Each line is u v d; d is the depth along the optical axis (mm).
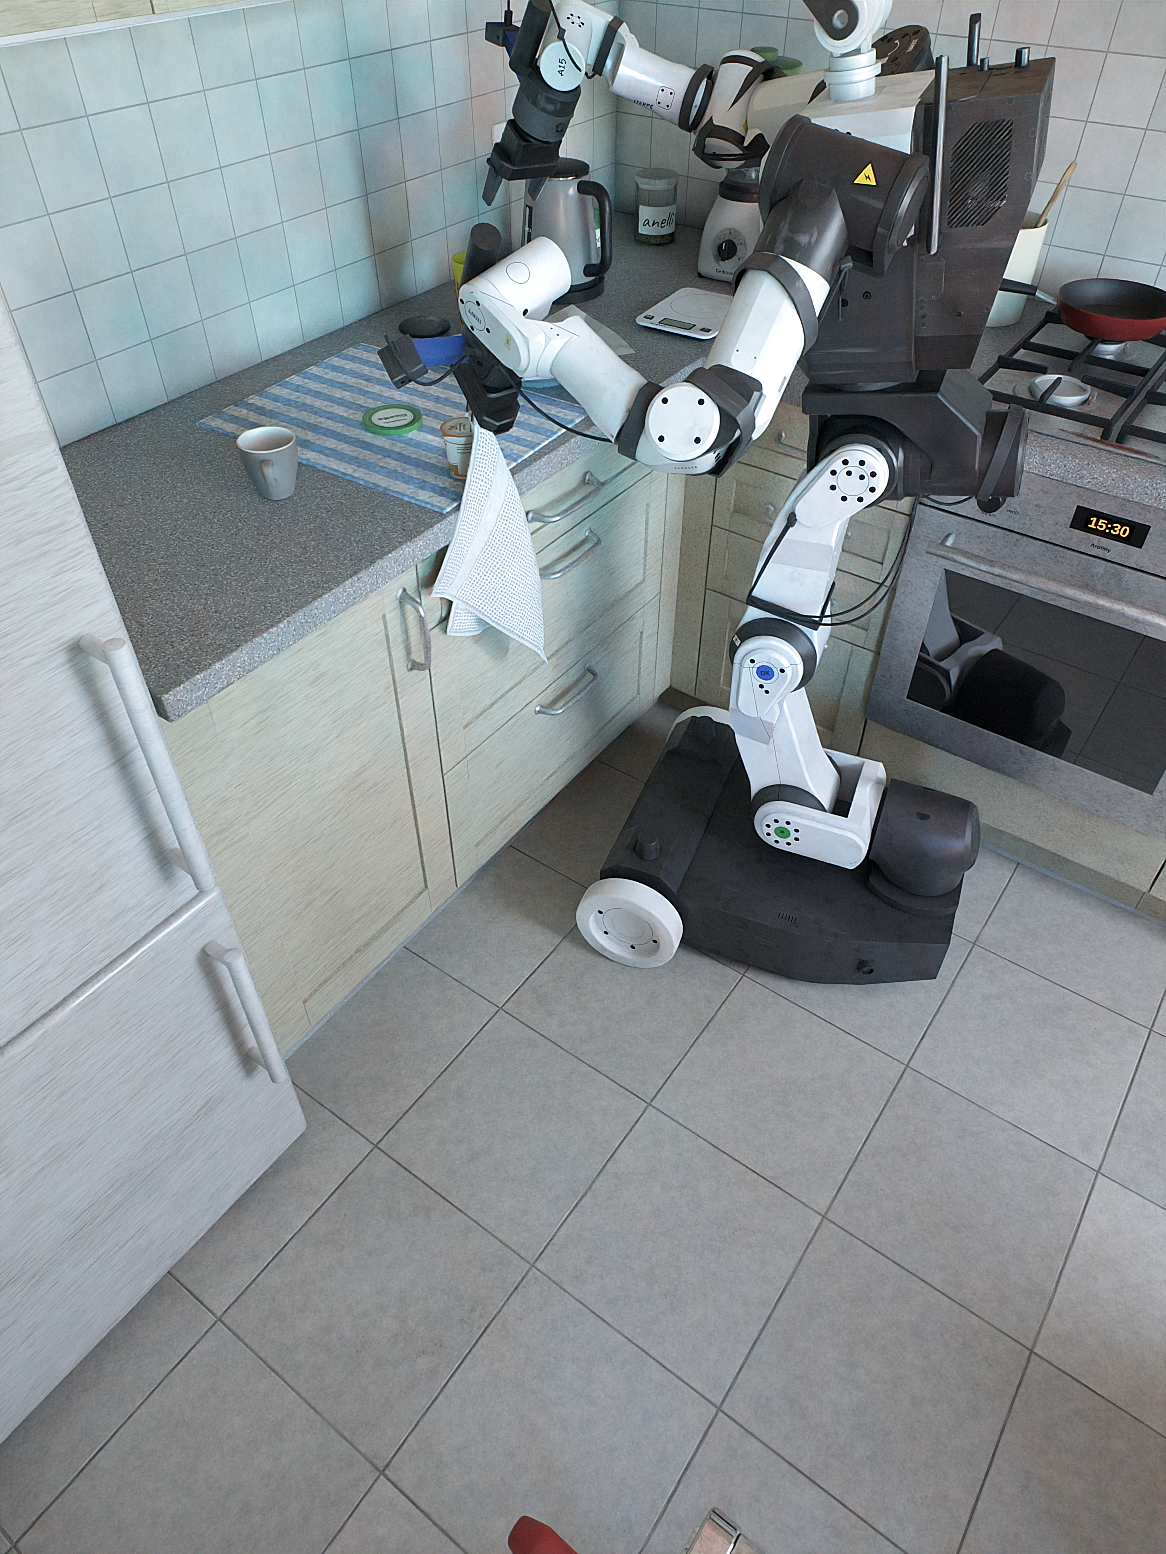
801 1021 1916
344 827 1620
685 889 1923
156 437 1618
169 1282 1584
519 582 1579
